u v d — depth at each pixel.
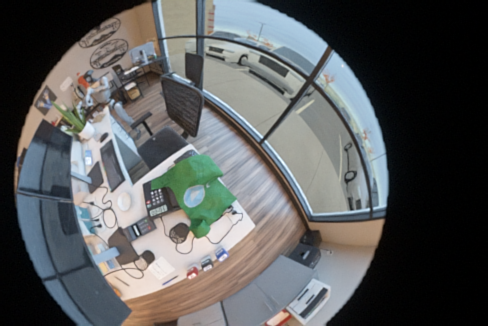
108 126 0.662
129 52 0.672
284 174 1.208
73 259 0.126
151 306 0.873
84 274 0.130
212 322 0.590
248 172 1.382
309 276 0.437
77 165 0.526
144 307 0.849
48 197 0.118
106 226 0.482
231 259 1.124
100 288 0.145
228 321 0.525
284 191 1.326
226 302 0.861
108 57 0.780
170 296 0.963
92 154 0.599
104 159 0.562
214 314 0.724
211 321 0.611
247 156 1.437
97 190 0.533
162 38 0.731
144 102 1.731
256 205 1.283
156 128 1.540
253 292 0.798
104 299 0.120
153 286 0.410
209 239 0.485
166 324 0.687
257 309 0.519
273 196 1.310
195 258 0.465
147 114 0.788
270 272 0.928
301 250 0.944
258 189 1.331
